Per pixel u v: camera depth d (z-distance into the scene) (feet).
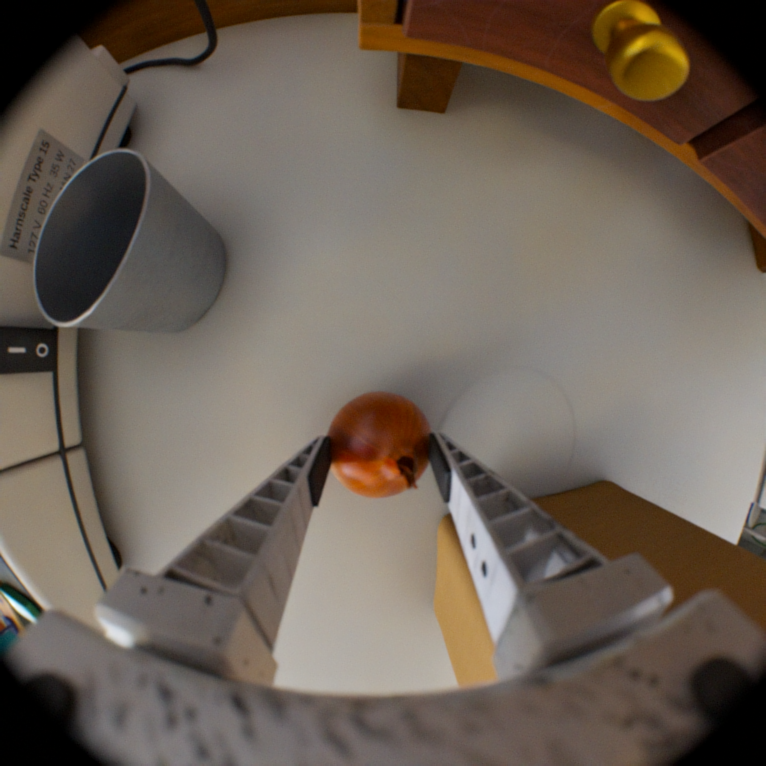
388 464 0.332
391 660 0.508
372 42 0.177
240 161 0.398
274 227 0.419
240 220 0.411
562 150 0.445
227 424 0.438
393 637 0.500
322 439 0.350
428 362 0.457
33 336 0.231
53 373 0.293
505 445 0.479
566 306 0.470
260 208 0.413
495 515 0.218
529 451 0.485
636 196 0.469
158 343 0.415
